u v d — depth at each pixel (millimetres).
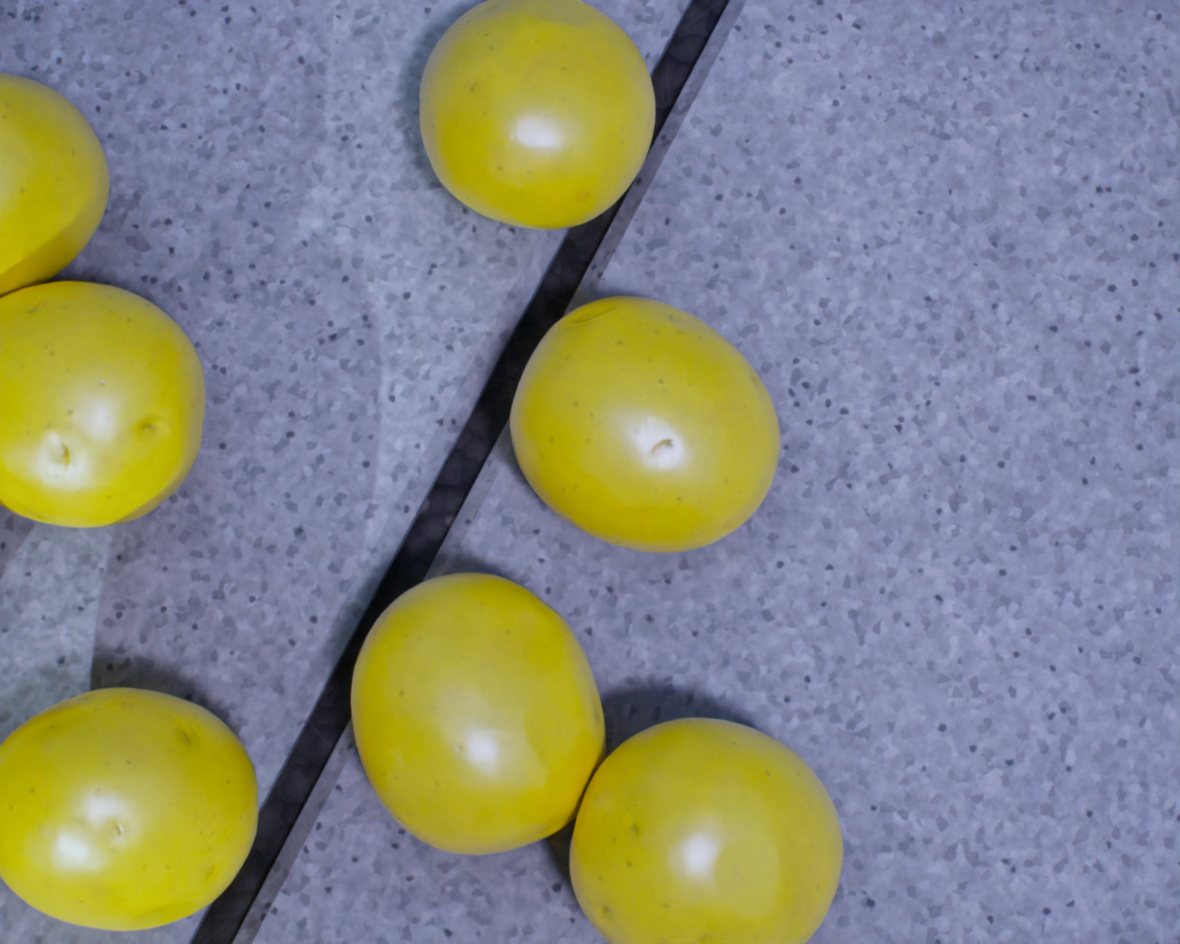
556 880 519
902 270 558
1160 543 541
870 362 552
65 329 504
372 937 516
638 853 474
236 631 534
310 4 575
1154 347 554
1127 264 559
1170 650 535
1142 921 519
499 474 544
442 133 523
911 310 555
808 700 531
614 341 505
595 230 567
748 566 539
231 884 525
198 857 482
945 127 568
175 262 557
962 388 550
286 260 557
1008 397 550
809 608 536
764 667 533
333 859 520
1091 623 536
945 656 534
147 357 507
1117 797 526
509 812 485
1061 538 541
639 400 499
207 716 495
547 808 489
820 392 550
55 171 517
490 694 483
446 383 550
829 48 573
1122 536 542
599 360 503
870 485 544
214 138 565
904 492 544
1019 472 545
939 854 522
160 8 574
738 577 538
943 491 544
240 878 525
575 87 518
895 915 518
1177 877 521
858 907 519
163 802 475
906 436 547
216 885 491
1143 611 537
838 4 576
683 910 473
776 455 518
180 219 560
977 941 517
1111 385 551
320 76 570
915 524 542
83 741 474
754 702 530
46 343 503
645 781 479
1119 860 522
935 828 523
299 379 550
